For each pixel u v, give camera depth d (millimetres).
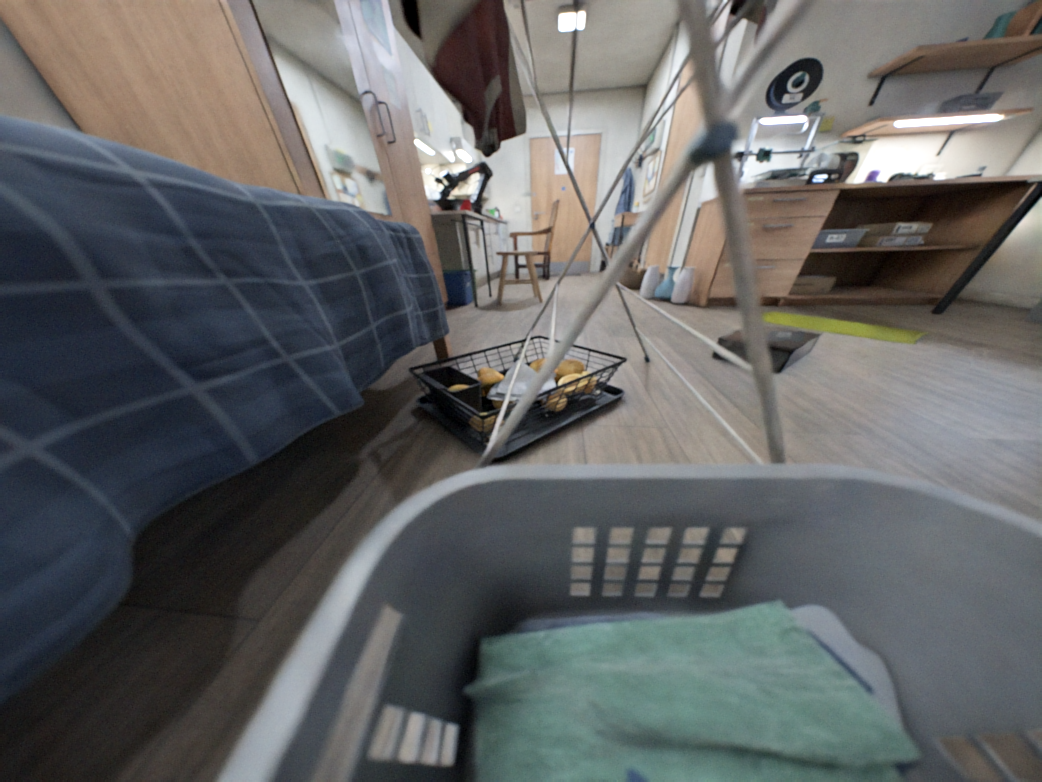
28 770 240
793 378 882
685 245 2135
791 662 218
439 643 233
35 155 219
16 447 186
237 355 312
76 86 783
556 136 693
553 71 2978
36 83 782
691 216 2051
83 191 231
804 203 1503
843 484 243
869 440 602
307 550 412
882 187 1455
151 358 250
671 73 2527
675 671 208
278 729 121
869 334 1254
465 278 2085
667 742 188
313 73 893
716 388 835
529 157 3771
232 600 355
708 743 181
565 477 249
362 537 428
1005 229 1313
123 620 338
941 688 222
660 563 294
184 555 410
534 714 218
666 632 247
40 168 216
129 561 215
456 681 247
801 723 181
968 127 1601
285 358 368
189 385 272
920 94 1574
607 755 197
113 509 226
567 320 1654
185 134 823
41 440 198
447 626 245
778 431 269
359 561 186
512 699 225
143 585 374
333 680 142
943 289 1706
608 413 726
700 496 254
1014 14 1316
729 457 566
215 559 403
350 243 501
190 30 698
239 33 693
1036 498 460
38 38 733
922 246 1598
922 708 230
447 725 257
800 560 281
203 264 299
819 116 1485
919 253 1825
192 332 274
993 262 1765
